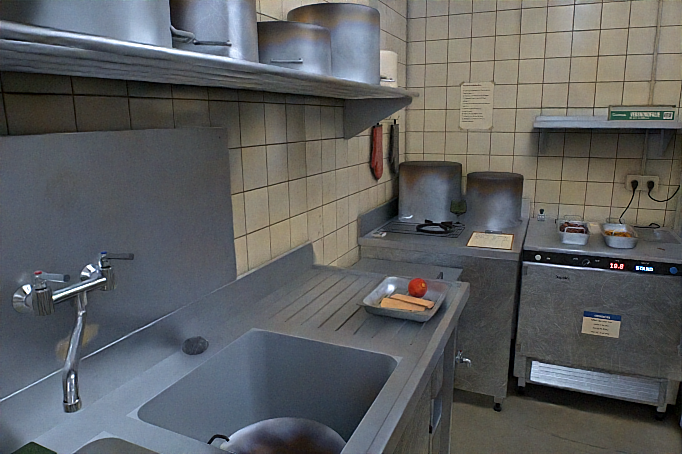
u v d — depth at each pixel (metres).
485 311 2.376
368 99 2.239
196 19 0.970
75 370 0.707
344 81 1.408
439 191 2.831
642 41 2.596
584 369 2.492
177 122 1.281
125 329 1.143
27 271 0.906
